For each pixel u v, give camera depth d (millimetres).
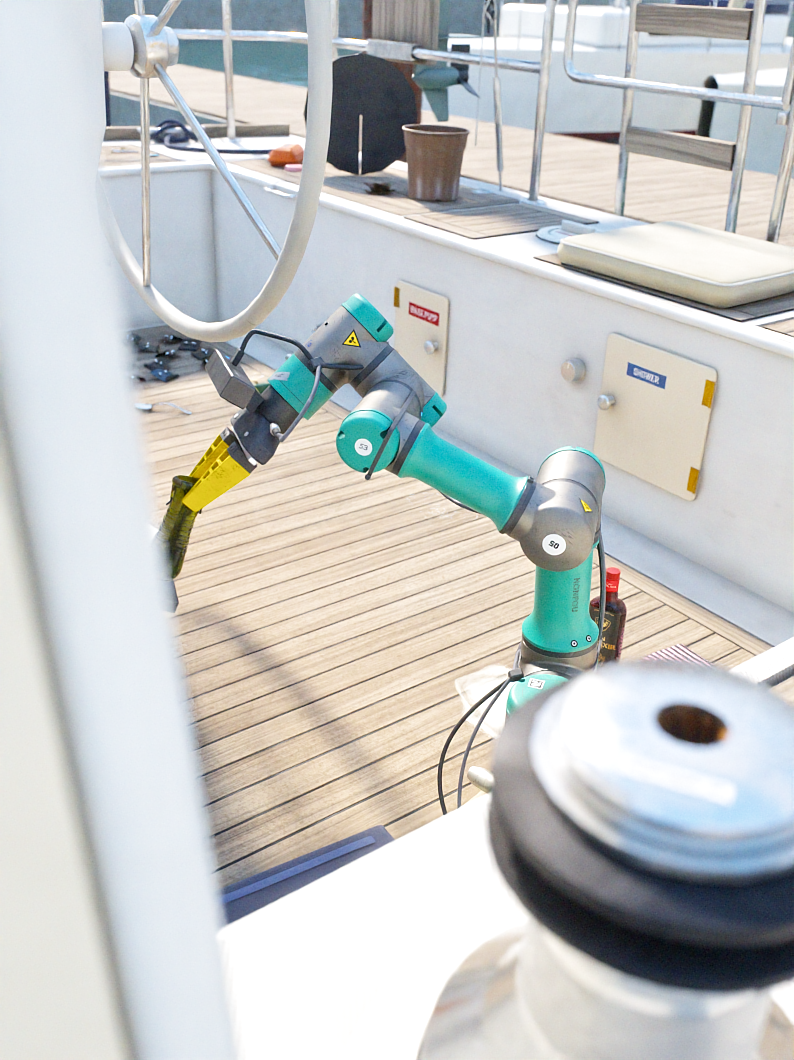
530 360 2101
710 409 1769
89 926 213
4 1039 207
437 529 1959
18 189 175
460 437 2347
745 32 2087
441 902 613
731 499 1788
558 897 333
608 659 1524
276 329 2884
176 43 1544
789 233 5891
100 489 194
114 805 211
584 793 328
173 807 218
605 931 322
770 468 1709
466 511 2030
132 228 2884
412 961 576
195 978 229
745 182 7417
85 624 199
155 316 3026
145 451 2225
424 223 2292
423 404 1153
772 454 1700
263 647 1597
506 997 410
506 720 380
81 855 209
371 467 1058
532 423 2143
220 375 1118
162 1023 228
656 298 1823
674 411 1828
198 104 10393
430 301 2296
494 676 1552
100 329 189
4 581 189
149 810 214
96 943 215
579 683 365
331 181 2730
